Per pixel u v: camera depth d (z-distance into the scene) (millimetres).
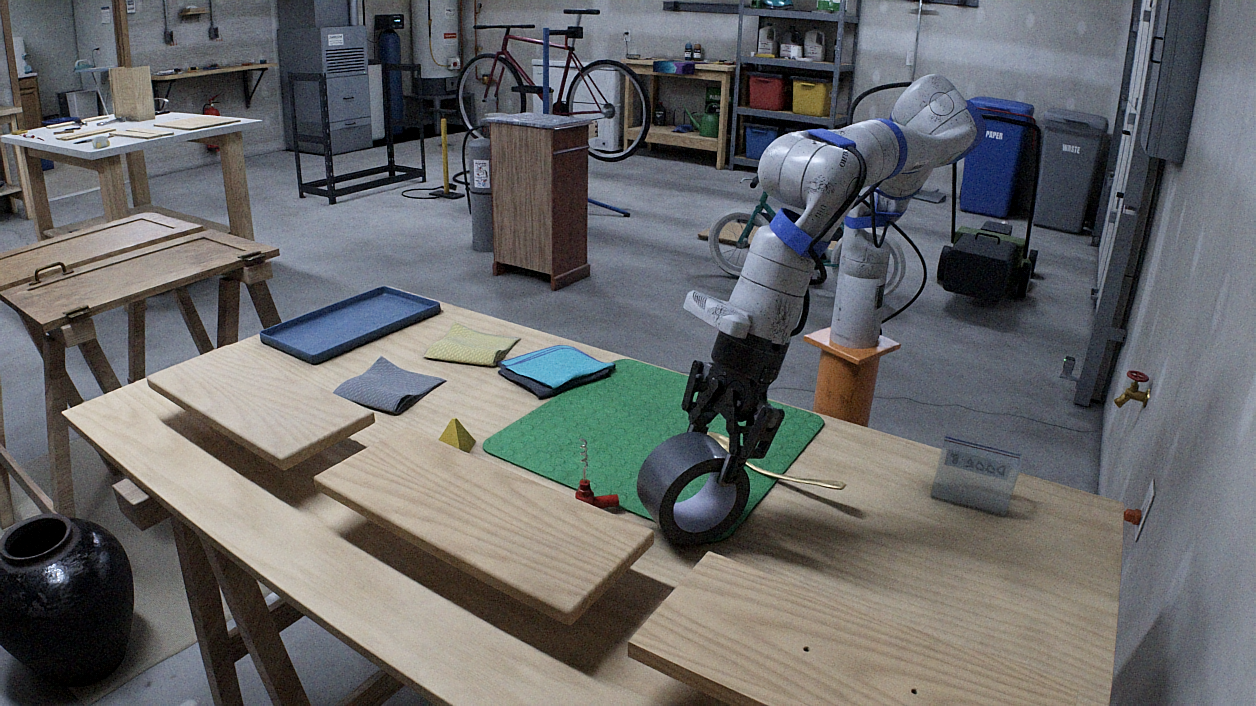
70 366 2782
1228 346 1035
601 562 717
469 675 665
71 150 2996
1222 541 812
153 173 6196
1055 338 3417
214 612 1149
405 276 3866
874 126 810
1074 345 3348
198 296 3536
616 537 752
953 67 5850
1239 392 914
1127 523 1542
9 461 1674
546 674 671
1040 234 5248
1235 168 1206
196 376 1027
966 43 5726
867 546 854
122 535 1874
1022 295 3875
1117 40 5088
